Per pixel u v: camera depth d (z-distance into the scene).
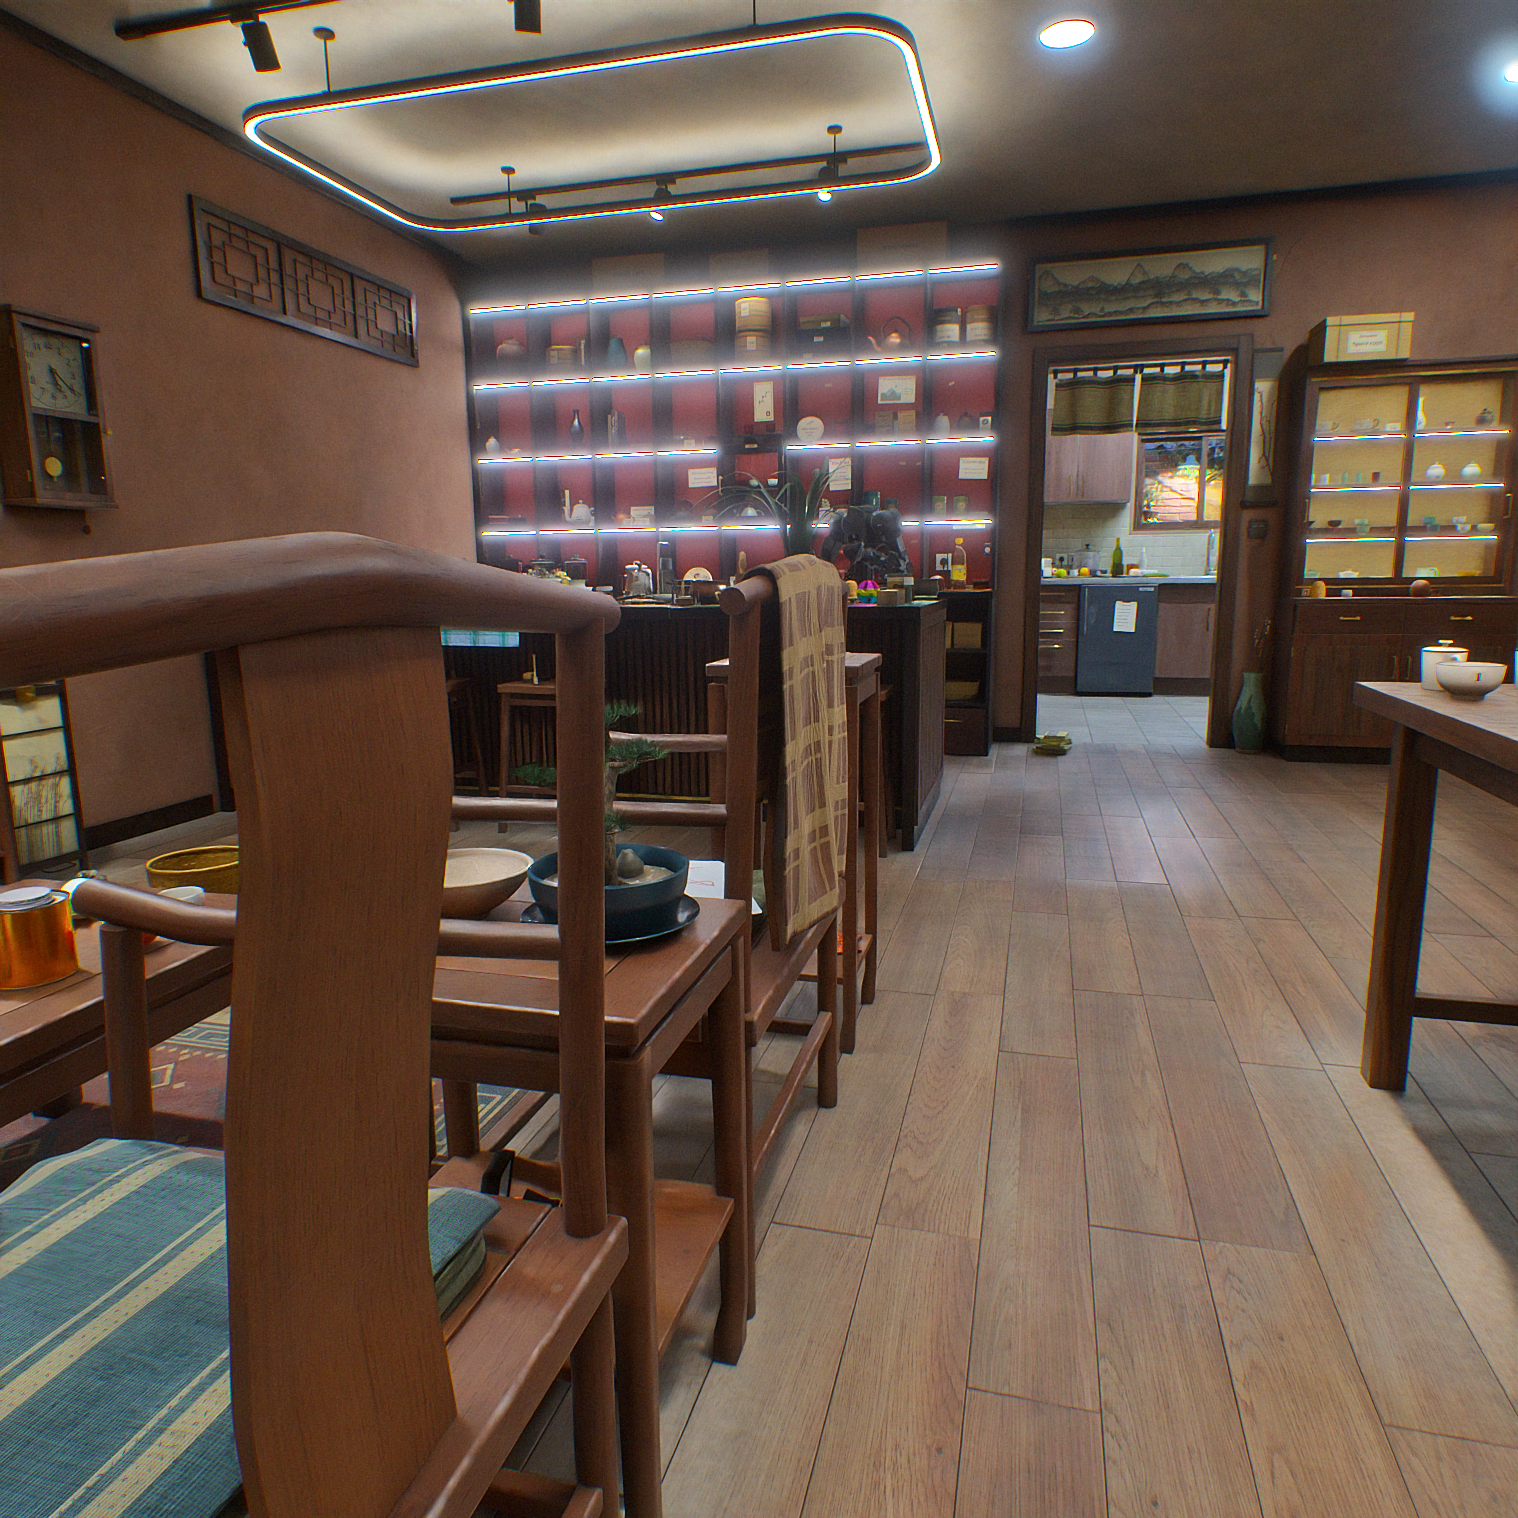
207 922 0.879
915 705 3.482
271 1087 0.482
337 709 0.487
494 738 4.273
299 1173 0.513
